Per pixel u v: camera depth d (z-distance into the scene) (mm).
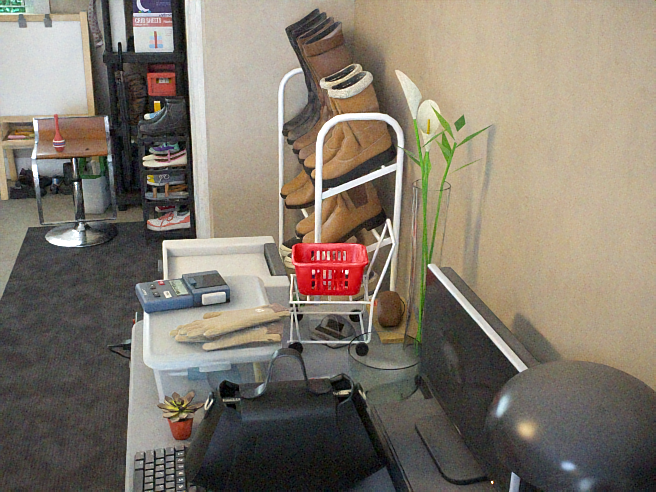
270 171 2942
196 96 3951
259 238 2458
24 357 3284
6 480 2576
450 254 1972
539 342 1517
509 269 1632
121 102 4610
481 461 1353
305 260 1954
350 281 1862
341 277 1967
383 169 2207
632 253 1192
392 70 2367
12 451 2714
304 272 1846
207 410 1351
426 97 2078
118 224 4696
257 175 2937
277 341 1666
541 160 1463
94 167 4790
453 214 1934
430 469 1413
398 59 2301
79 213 4458
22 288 3881
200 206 4176
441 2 1925
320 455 1358
